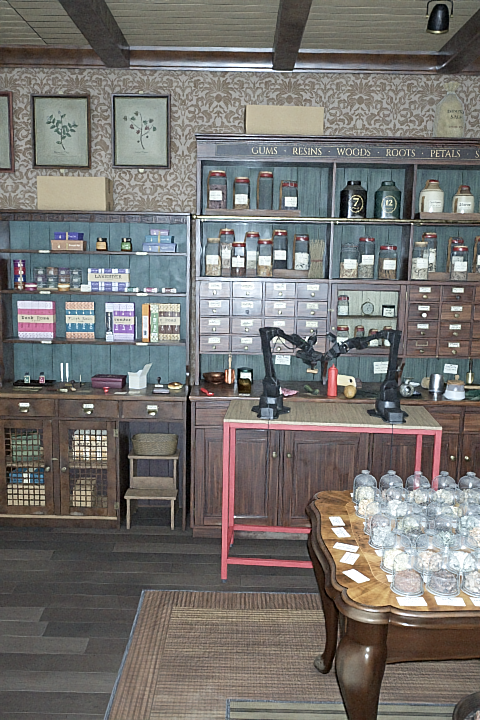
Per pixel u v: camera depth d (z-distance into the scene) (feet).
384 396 11.571
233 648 9.678
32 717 8.198
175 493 13.919
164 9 11.249
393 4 10.834
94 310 14.211
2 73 13.654
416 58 13.359
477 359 14.385
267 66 13.496
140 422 14.688
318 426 11.089
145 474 14.871
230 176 13.842
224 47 13.266
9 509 13.731
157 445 14.071
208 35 12.553
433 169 13.785
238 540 13.369
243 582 11.662
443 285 13.442
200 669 9.176
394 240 14.012
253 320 13.583
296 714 8.294
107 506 13.704
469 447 12.944
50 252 13.511
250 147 13.013
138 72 13.627
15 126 13.800
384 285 13.449
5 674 9.016
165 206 14.018
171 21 11.831
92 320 14.182
